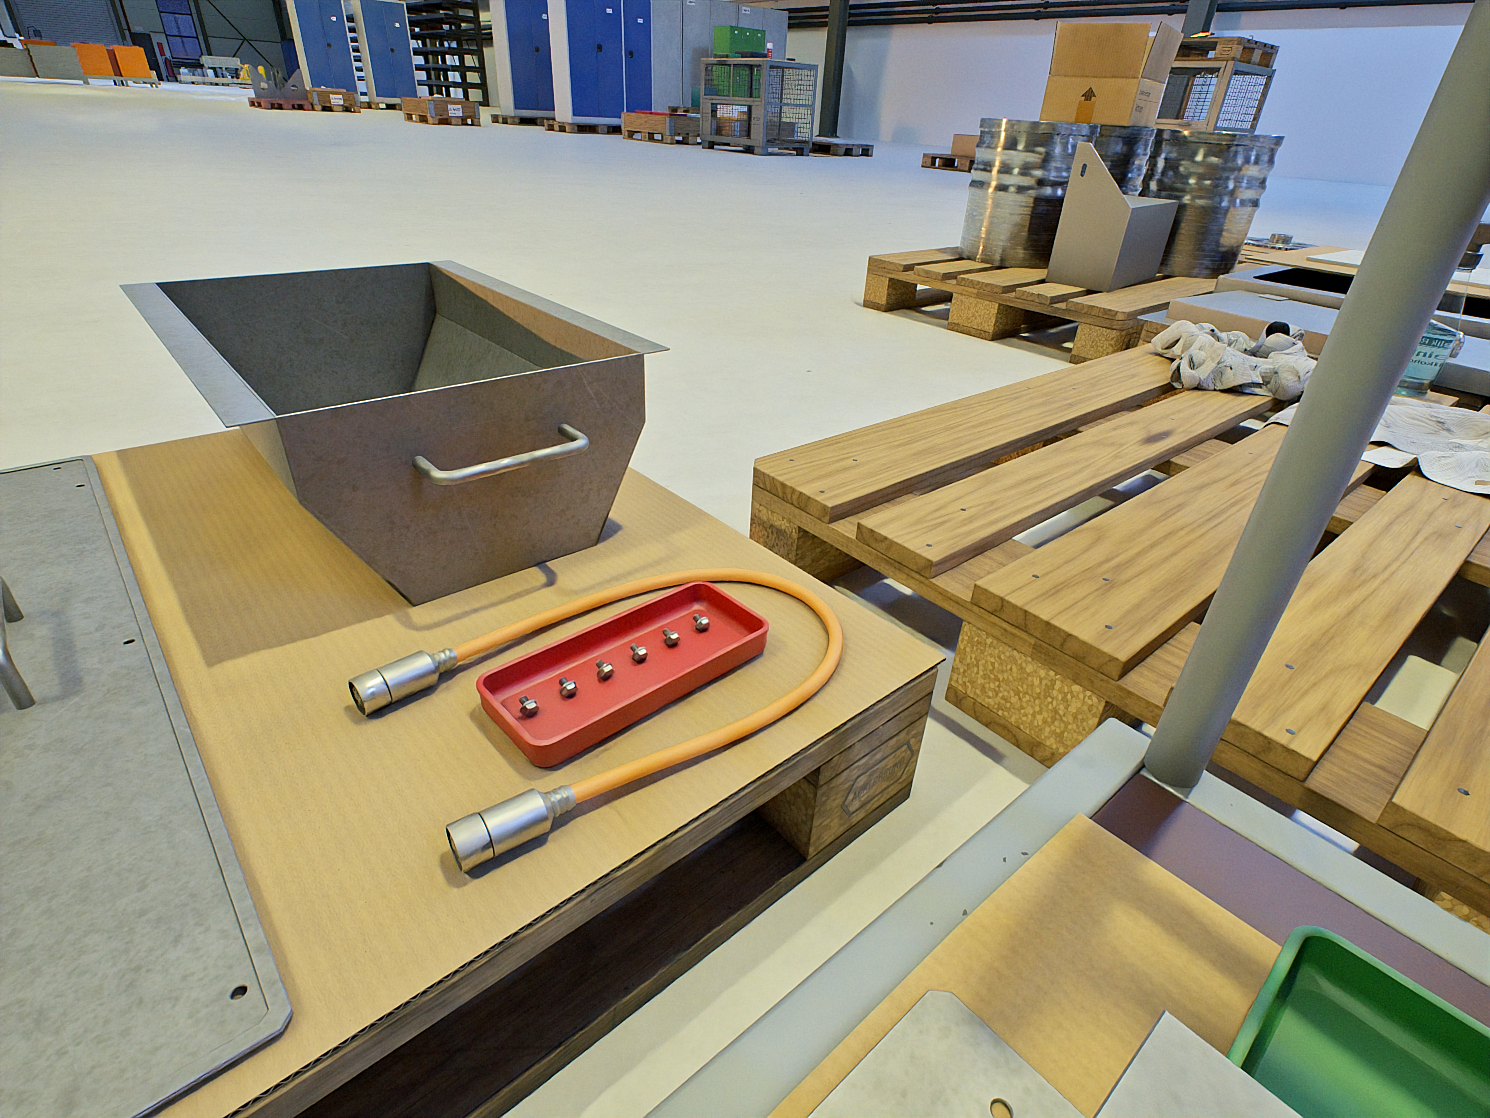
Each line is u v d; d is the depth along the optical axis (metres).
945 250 2.438
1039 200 2.125
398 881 0.401
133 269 2.246
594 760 0.481
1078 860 0.335
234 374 0.554
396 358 0.970
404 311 0.953
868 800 0.602
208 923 0.370
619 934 0.516
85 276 2.140
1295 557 0.311
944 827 0.635
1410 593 0.722
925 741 0.722
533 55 13.220
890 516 0.804
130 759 0.455
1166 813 0.367
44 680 0.509
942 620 0.897
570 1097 0.450
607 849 0.424
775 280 2.609
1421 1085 0.258
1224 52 5.537
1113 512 0.841
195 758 0.455
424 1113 0.420
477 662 0.557
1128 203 1.859
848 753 0.543
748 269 2.759
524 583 0.649
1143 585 0.709
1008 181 2.130
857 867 0.597
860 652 0.591
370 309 0.926
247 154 5.721
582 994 0.480
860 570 0.985
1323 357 0.284
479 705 0.519
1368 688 0.594
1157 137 2.197
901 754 0.608
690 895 0.544
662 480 1.188
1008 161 2.111
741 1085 0.254
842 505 0.829
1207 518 0.840
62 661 0.526
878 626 0.623
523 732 0.463
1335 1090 0.255
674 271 2.653
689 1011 0.496
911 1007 0.274
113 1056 0.318
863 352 1.883
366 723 0.498
